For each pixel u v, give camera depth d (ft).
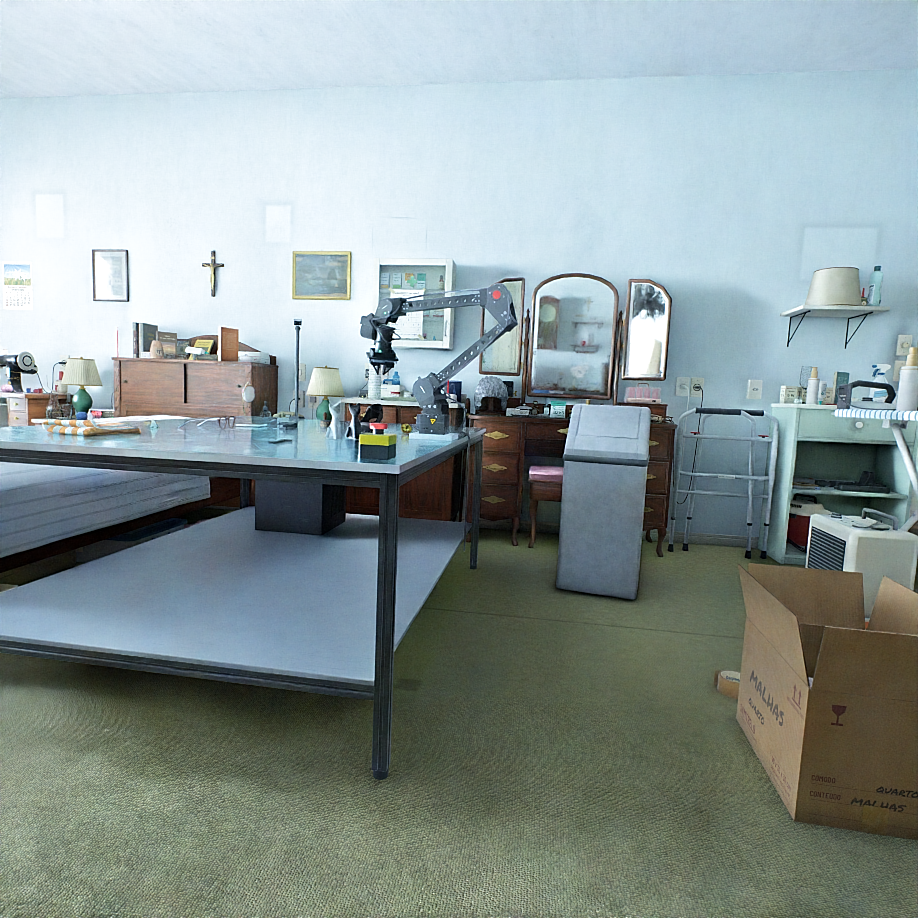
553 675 5.925
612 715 5.212
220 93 12.447
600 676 5.947
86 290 13.327
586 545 8.339
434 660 6.148
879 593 4.899
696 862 3.569
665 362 11.062
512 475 10.890
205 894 3.197
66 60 11.510
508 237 11.883
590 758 4.568
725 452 11.682
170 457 4.198
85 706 4.997
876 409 6.785
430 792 4.098
